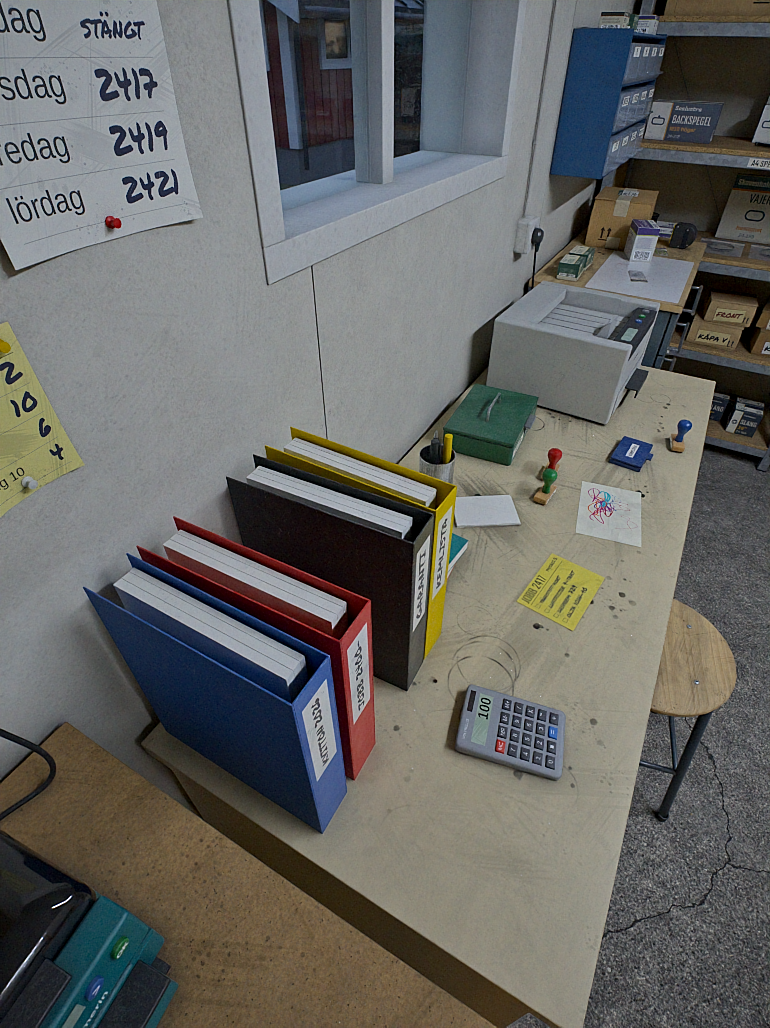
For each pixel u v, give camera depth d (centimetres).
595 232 196.7
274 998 43.3
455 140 124.9
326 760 57.9
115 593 63.8
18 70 38.7
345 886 62.7
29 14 38.1
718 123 219.1
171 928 46.8
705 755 148.0
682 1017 107.3
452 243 115.0
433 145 127.8
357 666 56.7
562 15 127.4
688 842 131.6
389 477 70.9
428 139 127.6
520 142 130.4
